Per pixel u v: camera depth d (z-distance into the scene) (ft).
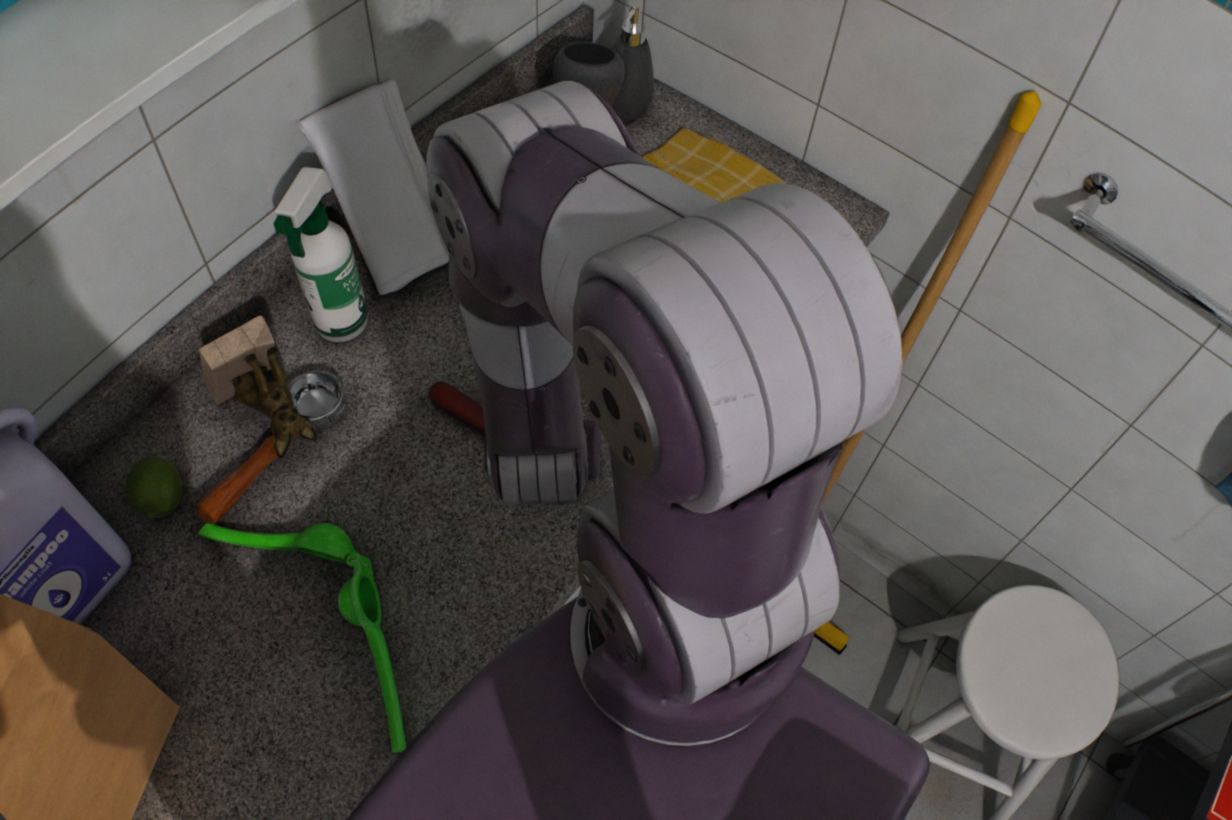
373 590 3.221
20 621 2.414
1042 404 4.472
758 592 1.296
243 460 3.490
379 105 3.616
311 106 3.509
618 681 1.559
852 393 1.005
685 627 1.322
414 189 3.747
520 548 3.376
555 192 1.218
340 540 3.174
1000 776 5.881
